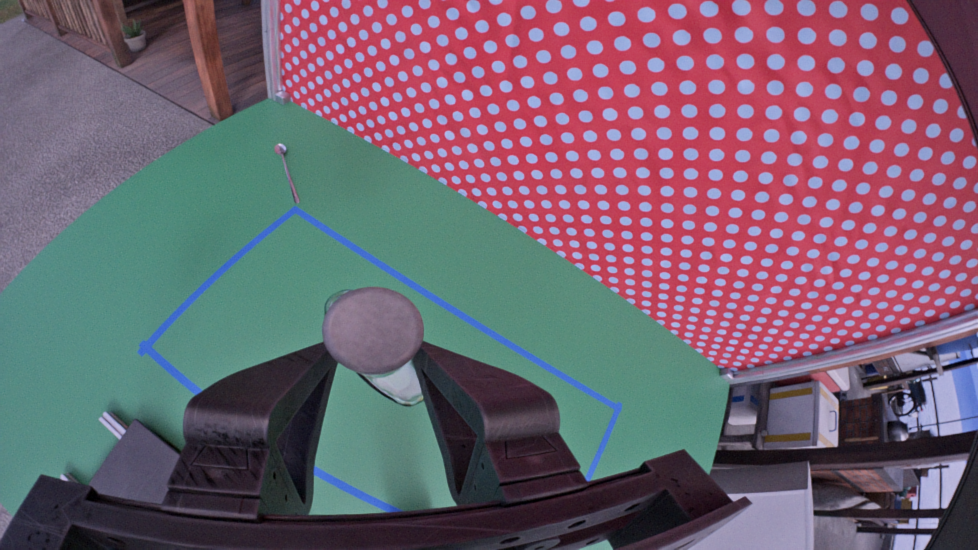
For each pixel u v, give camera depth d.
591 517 0.056
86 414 0.296
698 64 0.308
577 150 0.509
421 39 0.434
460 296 0.619
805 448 0.981
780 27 0.217
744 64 0.277
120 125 1.148
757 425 1.306
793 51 0.230
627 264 0.675
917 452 0.546
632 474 0.069
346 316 0.100
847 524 1.955
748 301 0.582
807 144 0.309
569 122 0.472
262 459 0.053
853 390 2.936
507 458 0.066
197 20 0.811
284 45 0.525
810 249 0.422
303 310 0.506
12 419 0.221
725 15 0.240
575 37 0.350
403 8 0.391
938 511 0.833
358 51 0.492
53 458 0.239
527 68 0.420
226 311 0.456
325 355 0.106
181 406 0.373
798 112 0.285
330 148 0.655
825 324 0.509
